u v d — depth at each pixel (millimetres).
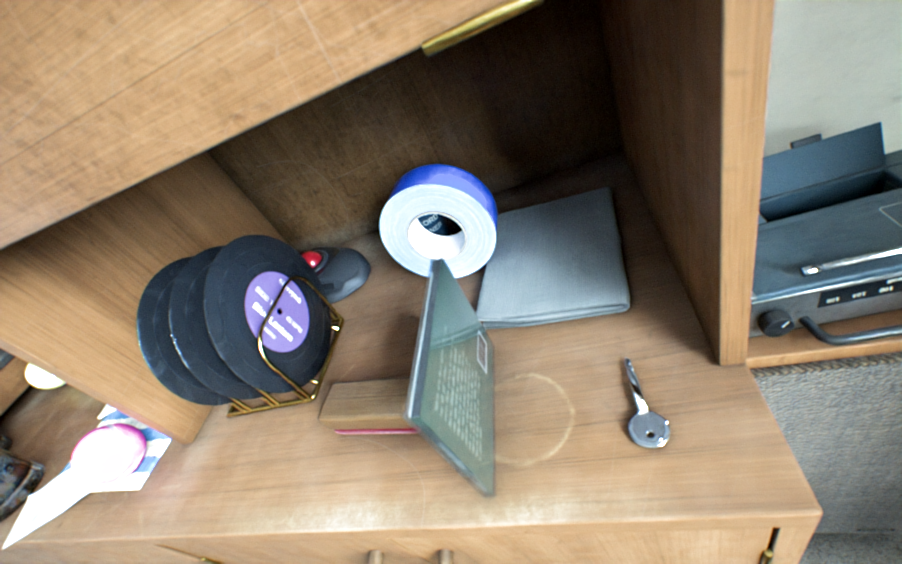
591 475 282
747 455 254
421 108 532
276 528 355
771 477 242
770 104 515
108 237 451
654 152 336
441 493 317
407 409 346
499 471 310
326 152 587
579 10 444
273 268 448
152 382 459
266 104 190
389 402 356
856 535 729
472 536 314
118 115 200
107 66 184
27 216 252
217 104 192
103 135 209
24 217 253
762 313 413
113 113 200
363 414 359
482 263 480
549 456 303
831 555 724
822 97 505
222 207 603
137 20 170
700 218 249
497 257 479
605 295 372
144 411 444
